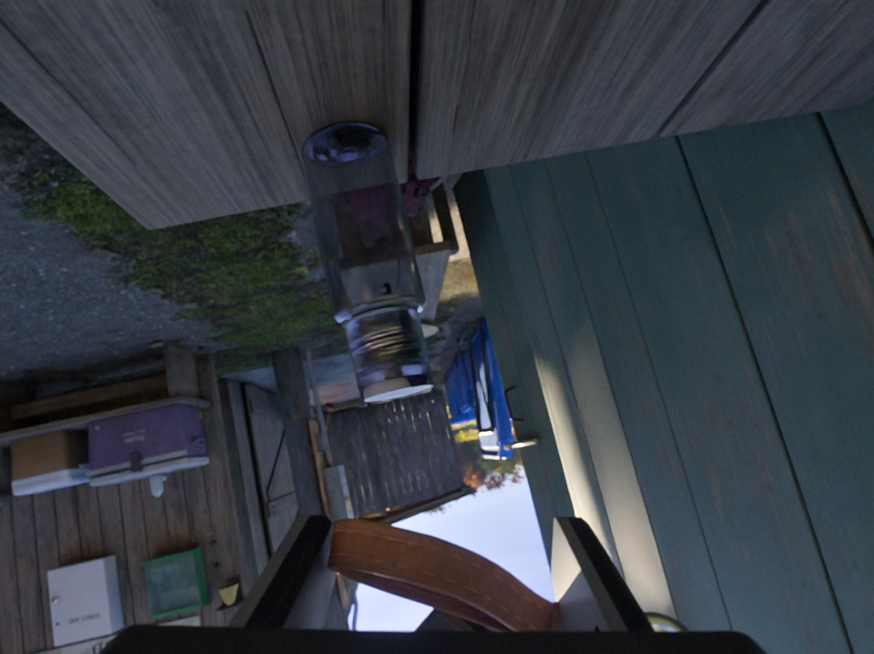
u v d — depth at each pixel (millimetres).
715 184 411
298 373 4280
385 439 10027
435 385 9778
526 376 1809
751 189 375
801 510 389
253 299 2966
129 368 3799
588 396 777
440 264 1653
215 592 3502
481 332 4930
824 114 305
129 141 176
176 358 3451
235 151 195
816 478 369
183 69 152
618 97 218
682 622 622
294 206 2044
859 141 287
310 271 2758
